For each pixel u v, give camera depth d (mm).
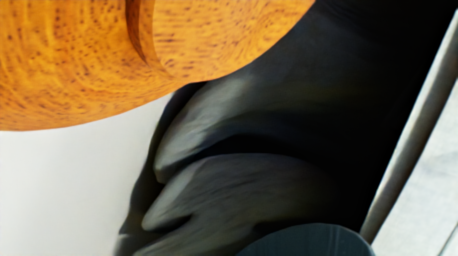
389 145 372
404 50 335
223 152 337
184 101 321
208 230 328
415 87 316
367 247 95
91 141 300
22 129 214
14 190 289
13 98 196
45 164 292
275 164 325
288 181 329
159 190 341
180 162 319
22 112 202
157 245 329
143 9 180
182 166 322
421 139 271
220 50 200
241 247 346
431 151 267
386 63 328
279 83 309
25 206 297
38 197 299
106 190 320
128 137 312
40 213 304
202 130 312
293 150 362
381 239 275
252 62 303
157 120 317
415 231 275
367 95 335
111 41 188
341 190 383
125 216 336
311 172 334
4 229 297
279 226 351
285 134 335
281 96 313
